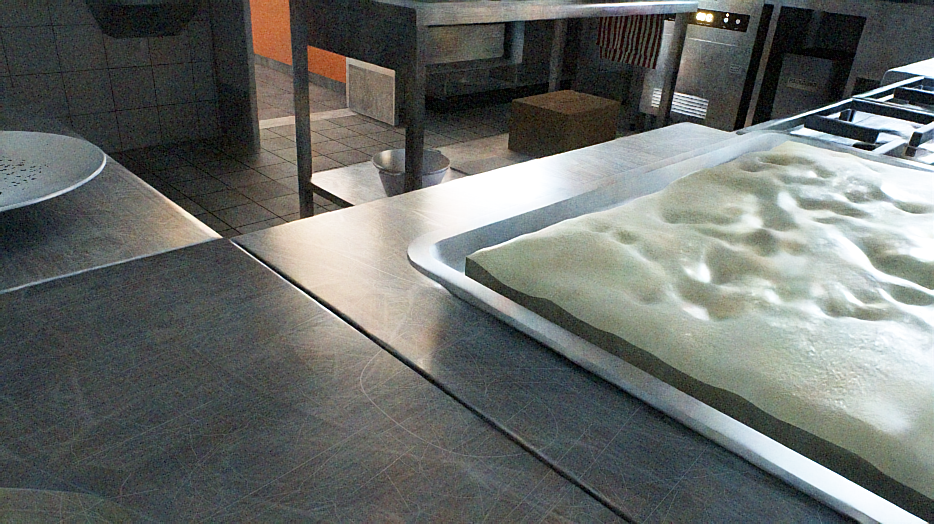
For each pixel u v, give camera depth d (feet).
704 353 1.049
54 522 0.549
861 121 3.792
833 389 0.965
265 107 14.138
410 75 6.254
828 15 13.092
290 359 1.091
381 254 1.459
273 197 9.652
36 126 2.117
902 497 0.851
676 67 9.367
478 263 1.315
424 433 0.953
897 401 0.943
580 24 16.695
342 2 6.585
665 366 1.059
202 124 11.814
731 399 0.990
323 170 10.830
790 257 1.362
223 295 1.259
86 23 10.031
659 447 0.959
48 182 1.612
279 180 10.288
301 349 1.118
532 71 17.351
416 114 6.381
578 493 0.869
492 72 16.181
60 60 9.970
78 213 1.548
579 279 1.245
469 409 1.023
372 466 0.888
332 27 7.256
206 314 1.196
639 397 1.036
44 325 1.132
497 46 7.501
